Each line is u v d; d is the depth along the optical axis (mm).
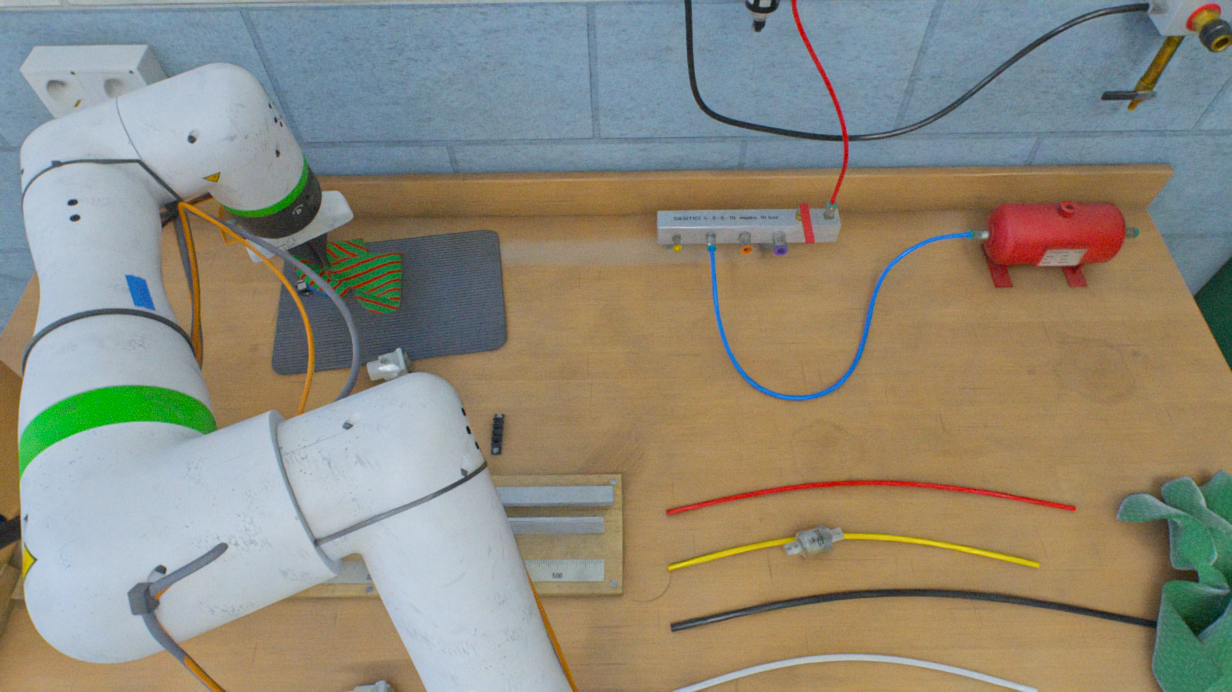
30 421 534
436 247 1124
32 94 1006
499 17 920
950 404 974
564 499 887
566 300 1073
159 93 725
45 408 532
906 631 823
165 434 536
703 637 823
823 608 837
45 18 920
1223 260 1276
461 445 549
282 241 941
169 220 766
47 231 651
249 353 1032
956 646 814
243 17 919
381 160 1098
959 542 875
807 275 1091
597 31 936
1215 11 823
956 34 940
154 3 905
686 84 997
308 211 885
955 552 869
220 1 903
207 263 1120
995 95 1012
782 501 906
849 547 874
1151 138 1070
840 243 1123
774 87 1001
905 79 992
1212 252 1260
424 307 1064
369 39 943
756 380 997
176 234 779
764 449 943
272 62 969
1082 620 826
